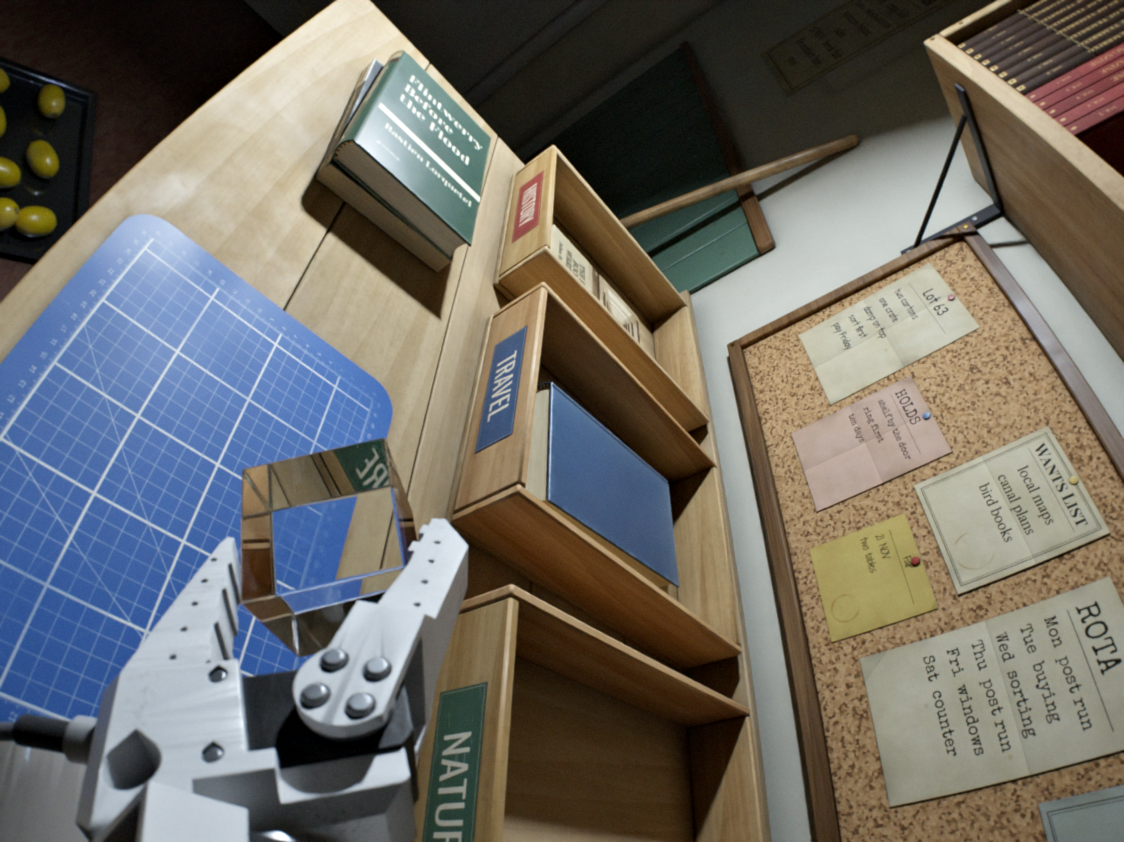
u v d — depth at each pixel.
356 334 0.467
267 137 0.470
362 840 0.113
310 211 0.479
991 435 0.597
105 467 0.276
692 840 0.520
